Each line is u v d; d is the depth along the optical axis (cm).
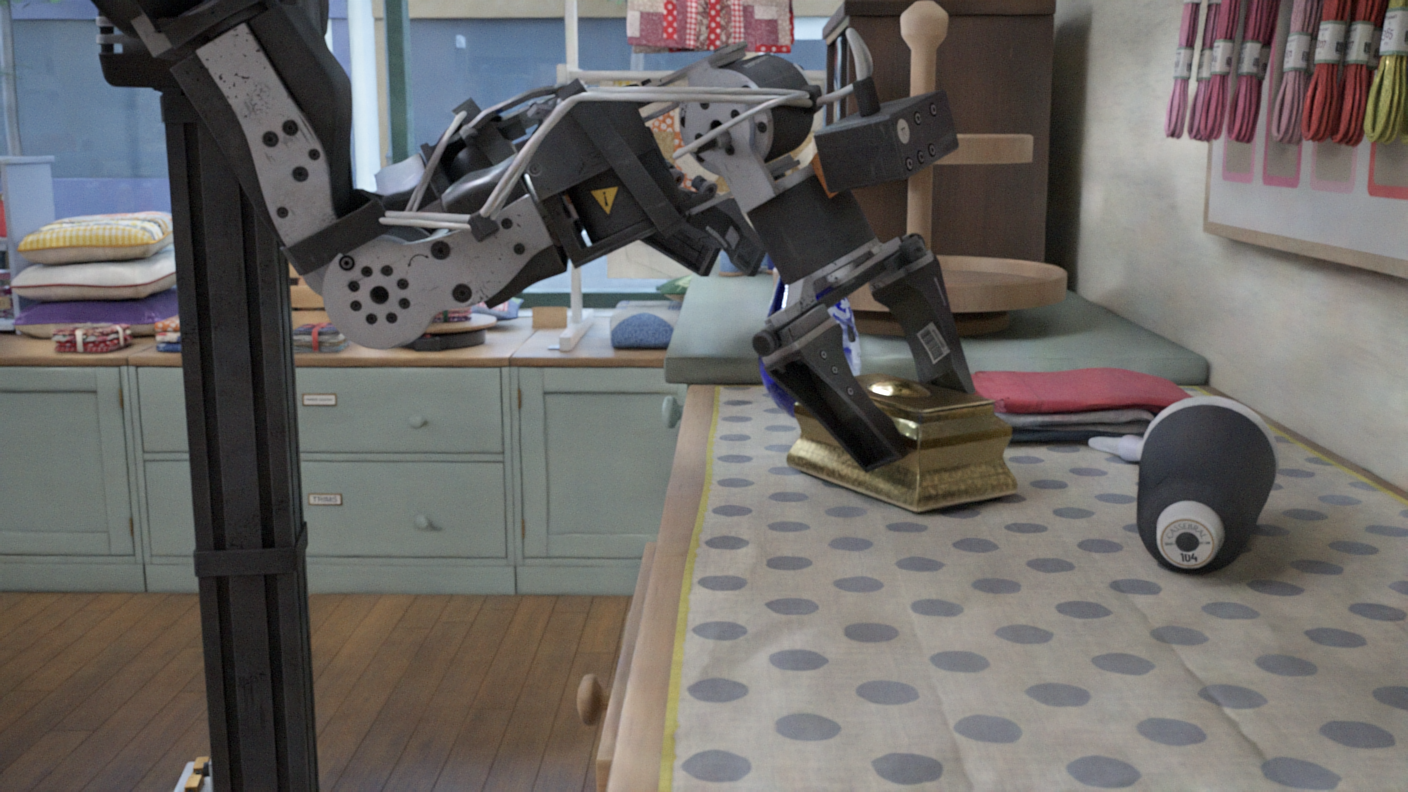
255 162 69.4
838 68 185.6
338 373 308.6
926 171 125.1
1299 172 87.6
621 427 310.0
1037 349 113.4
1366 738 45.3
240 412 86.5
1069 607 57.8
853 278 71.7
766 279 166.9
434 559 316.1
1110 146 140.3
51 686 265.7
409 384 308.7
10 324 341.3
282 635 89.5
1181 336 117.6
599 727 246.9
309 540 316.0
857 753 44.3
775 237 72.6
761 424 93.8
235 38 67.8
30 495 316.2
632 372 307.0
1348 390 85.3
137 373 310.3
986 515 71.5
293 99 69.6
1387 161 75.7
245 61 68.1
